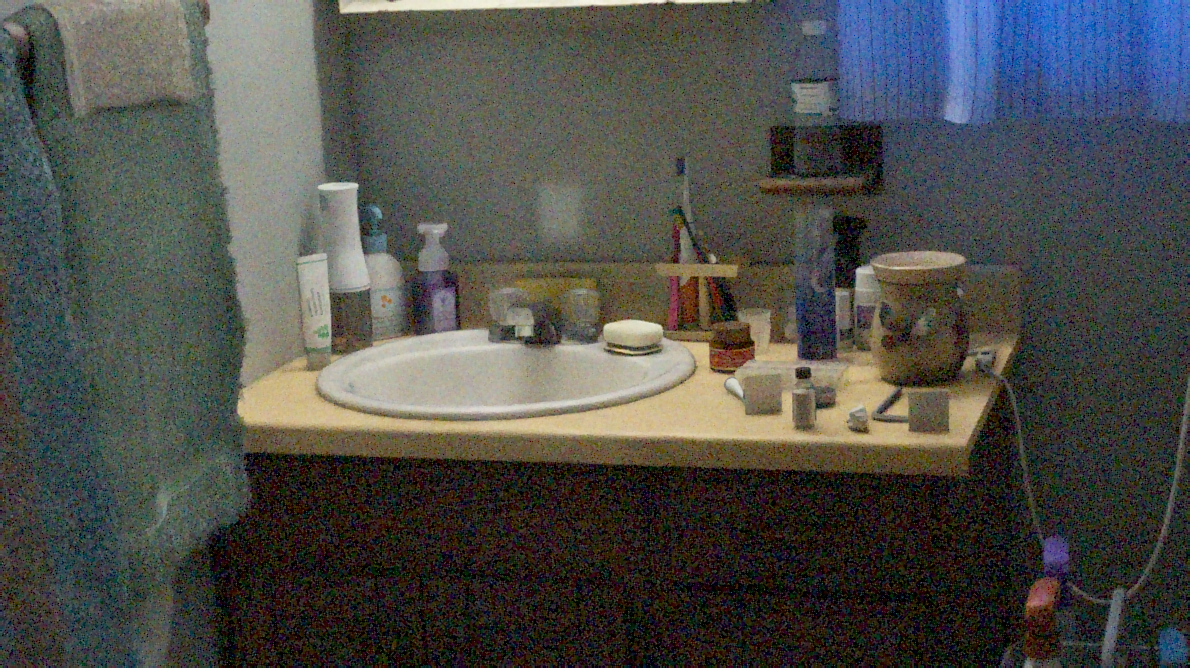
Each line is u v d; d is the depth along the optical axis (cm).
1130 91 279.6
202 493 252.2
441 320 309.9
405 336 312.8
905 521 249.1
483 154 314.2
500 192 314.7
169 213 244.1
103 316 227.9
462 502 266.2
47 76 219.9
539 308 292.7
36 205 215.6
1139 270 292.0
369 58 315.9
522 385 299.7
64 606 225.0
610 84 306.8
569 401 266.3
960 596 254.3
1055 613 218.4
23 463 209.5
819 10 296.5
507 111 311.8
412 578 268.5
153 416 240.0
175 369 247.1
